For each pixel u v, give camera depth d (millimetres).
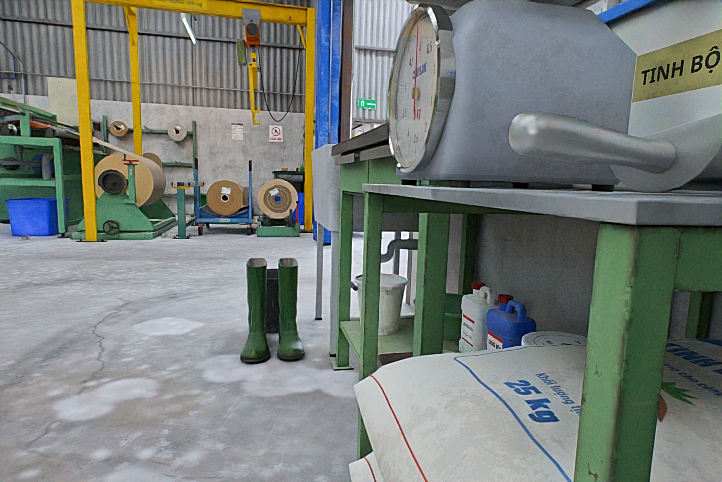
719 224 212
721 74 501
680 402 525
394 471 514
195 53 8060
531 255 1478
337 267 1833
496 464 424
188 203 8387
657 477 413
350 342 1525
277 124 8537
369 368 749
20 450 1191
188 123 8196
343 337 1739
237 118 8367
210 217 5621
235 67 8262
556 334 1127
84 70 4533
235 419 1366
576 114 487
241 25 8186
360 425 763
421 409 530
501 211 763
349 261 1702
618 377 216
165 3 5537
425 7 494
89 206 4713
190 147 8260
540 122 291
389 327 1578
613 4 1120
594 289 231
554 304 1364
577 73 480
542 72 471
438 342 857
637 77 610
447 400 528
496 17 467
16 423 1316
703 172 306
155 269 3487
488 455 436
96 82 7808
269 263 3869
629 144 314
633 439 222
